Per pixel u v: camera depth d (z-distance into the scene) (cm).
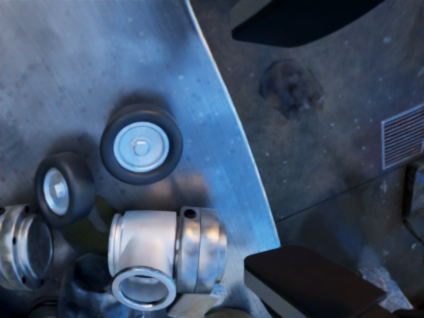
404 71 102.0
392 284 178.7
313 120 113.7
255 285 7.7
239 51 91.7
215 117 23.7
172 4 17.0
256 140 117.8
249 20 5.1
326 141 121.1
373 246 174.7
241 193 29.1
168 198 28.3
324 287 6.5
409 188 139.7
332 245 166.3
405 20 91.3
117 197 27.3
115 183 26.3
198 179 27.4
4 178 23.5
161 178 21.9
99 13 16.6
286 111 110.2
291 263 7.8
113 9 16.6
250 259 8.3
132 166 21.5
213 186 28.2
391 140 123.5
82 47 17.9
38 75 18.5
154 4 16.8
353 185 139.5
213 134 24.7
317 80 101.3
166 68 20.3
